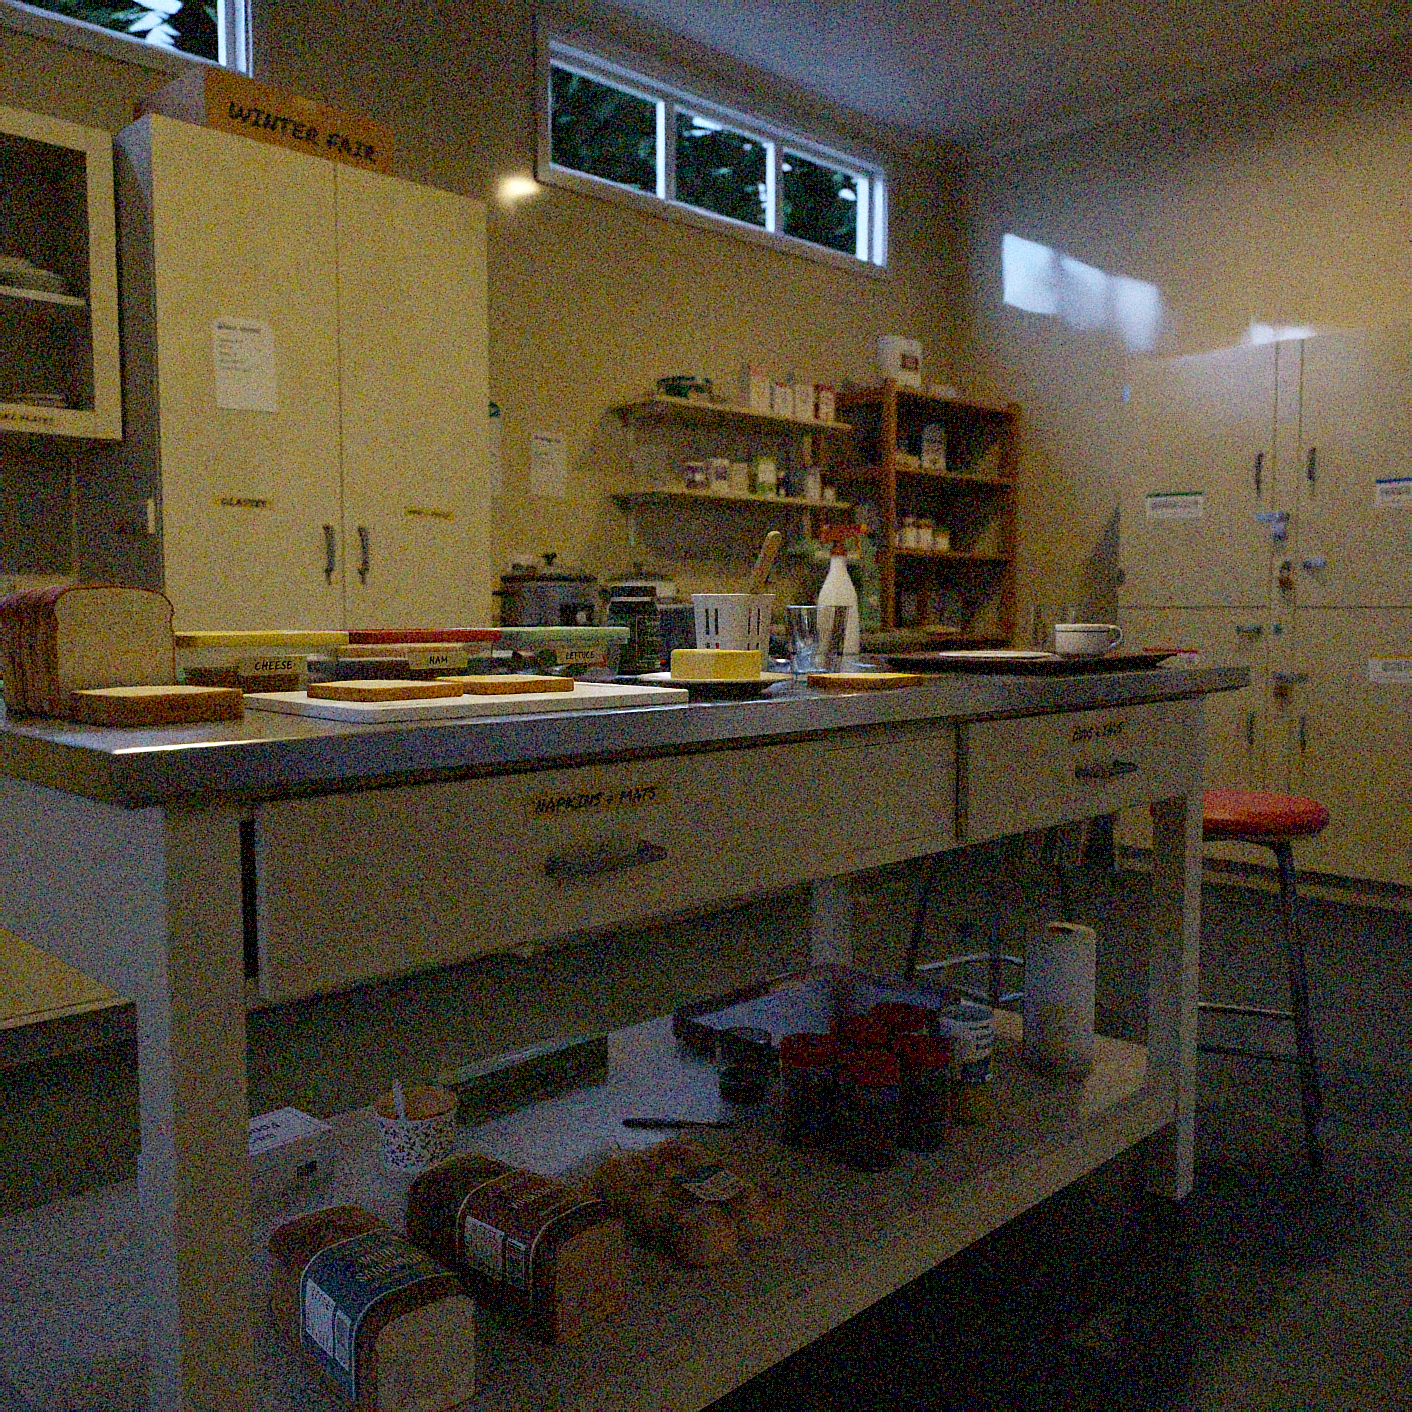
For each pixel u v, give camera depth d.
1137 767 1.834
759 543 5.006
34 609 1.109
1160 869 2.117
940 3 4.279
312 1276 1.252
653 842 1.229
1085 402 5.325
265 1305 1.392
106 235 2.933
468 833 1.079
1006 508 5.554
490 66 4.030
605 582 4.023
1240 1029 3.035
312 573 3.138
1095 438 5.301
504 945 1.111
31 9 3.104
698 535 4.772
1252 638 4.439
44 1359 1.292
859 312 5.362
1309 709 4.316
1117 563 5.261
